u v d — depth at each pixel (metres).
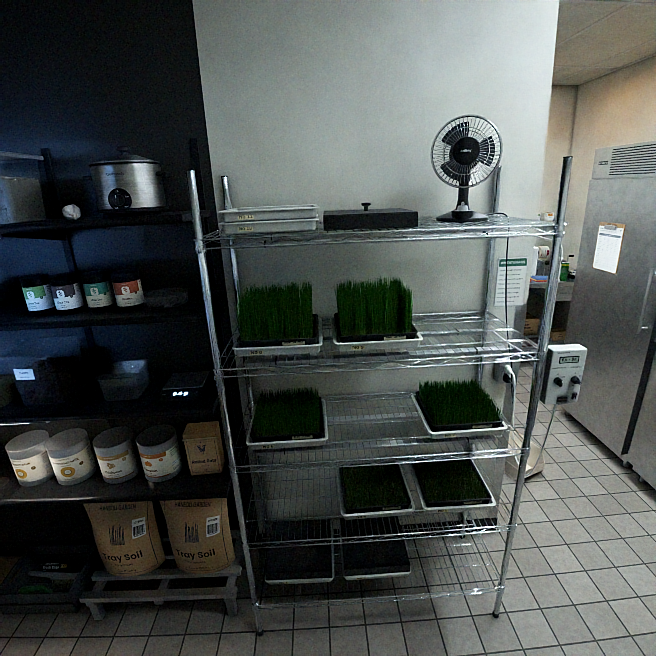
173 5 1.268
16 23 1.260
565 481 2.423
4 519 1.952
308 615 1.711
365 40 1.327
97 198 1.225
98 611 1.685
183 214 1.174
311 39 1.320
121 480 1.567
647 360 2.210
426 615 1.687
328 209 1.511
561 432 2.912
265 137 1.418
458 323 1.688
